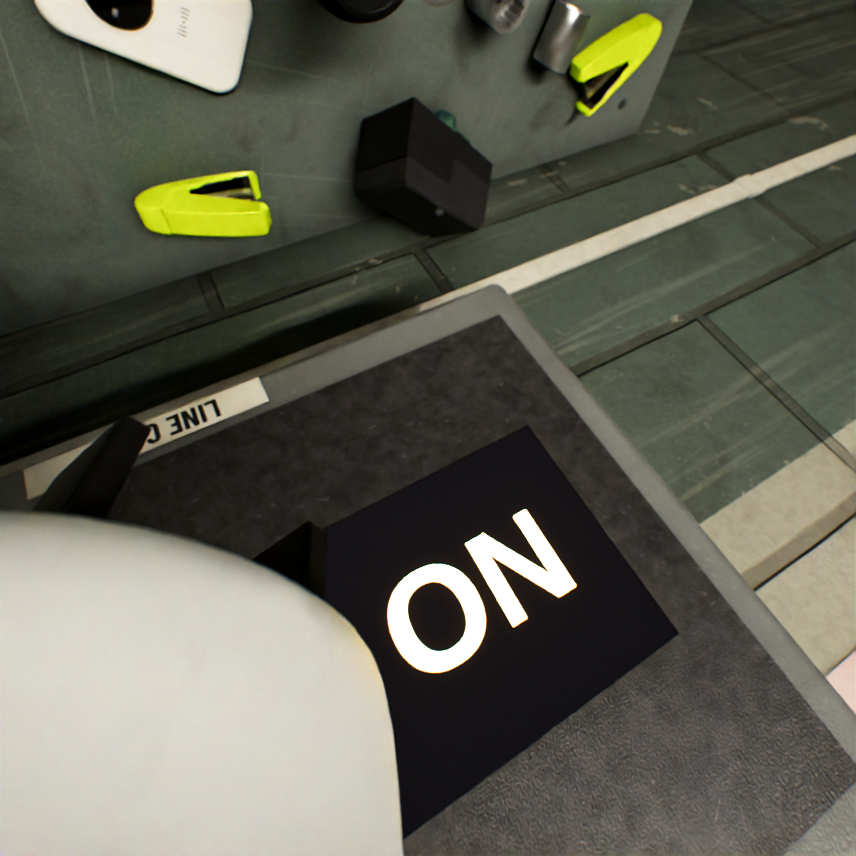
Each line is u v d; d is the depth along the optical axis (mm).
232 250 428
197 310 410
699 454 362
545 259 457
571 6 401
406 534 219
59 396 361
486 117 451
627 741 183
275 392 256
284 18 312
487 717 184
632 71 467
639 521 228
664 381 396
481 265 455
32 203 323
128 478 227
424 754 177
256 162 376
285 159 386
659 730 185
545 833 168
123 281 399
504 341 280
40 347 383
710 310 439
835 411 388
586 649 198
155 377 374
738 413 383
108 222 356
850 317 443
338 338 396
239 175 373
